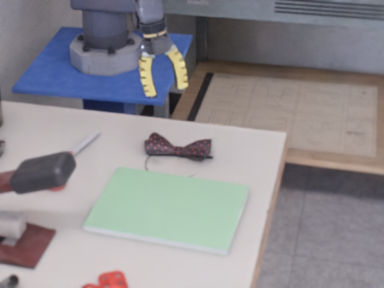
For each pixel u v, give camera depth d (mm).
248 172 1416
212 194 1345
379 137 2619
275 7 2318
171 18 3225
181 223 1279
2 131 1573
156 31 1397
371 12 2247
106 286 1171
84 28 1862
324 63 3122
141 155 1478
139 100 1742
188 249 1238
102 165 1453
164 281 1176
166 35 1413
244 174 1411
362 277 2470
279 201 2829
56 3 2272
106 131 1558
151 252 1235
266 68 3087
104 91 1777
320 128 2680
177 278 1181
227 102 2860
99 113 1621
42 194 1381
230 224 1272
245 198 1345
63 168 1155
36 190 1167
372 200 2814
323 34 3076
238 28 3162
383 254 2560
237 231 1272
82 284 1177
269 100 2862
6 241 1251
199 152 1435
